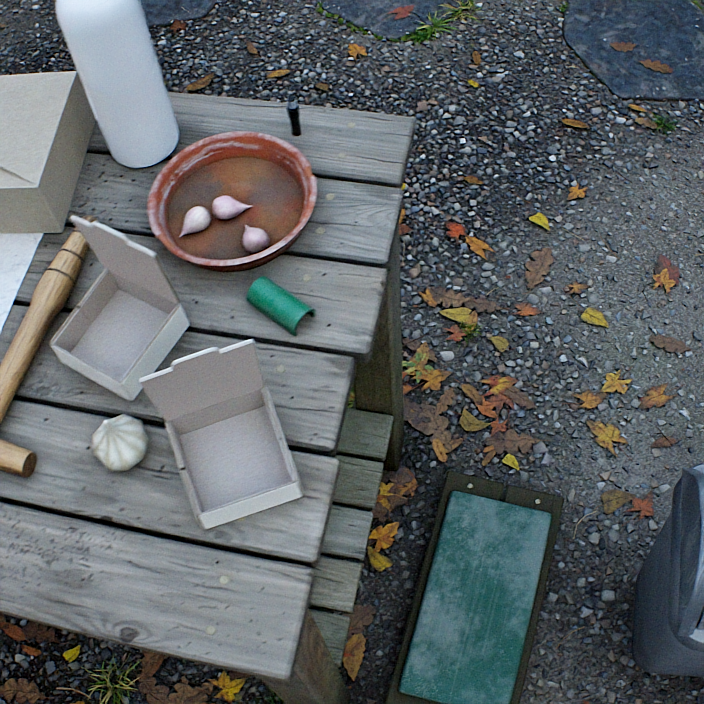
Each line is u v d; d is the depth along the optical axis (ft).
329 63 7.043
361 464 4.578
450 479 5.255
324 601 4.271
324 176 3.099
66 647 5.033
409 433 5.578
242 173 3.067
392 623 5.055
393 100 6.814
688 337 5.797
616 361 5.743
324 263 2.911
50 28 7.423
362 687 4.900
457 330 5.859
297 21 7.270
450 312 5.922
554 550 5.211
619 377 5.680
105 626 2.409
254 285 2.801
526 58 7.000
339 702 4.323
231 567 2.475
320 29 7.227
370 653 4.988
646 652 4.539
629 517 5.275
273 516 2.538
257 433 2.645
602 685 4.852
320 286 2.872
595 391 5.658
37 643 5.042
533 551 4.968
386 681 4.910
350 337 2.785
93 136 3.210
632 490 5.352
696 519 3.643
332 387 2.711
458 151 6.569
